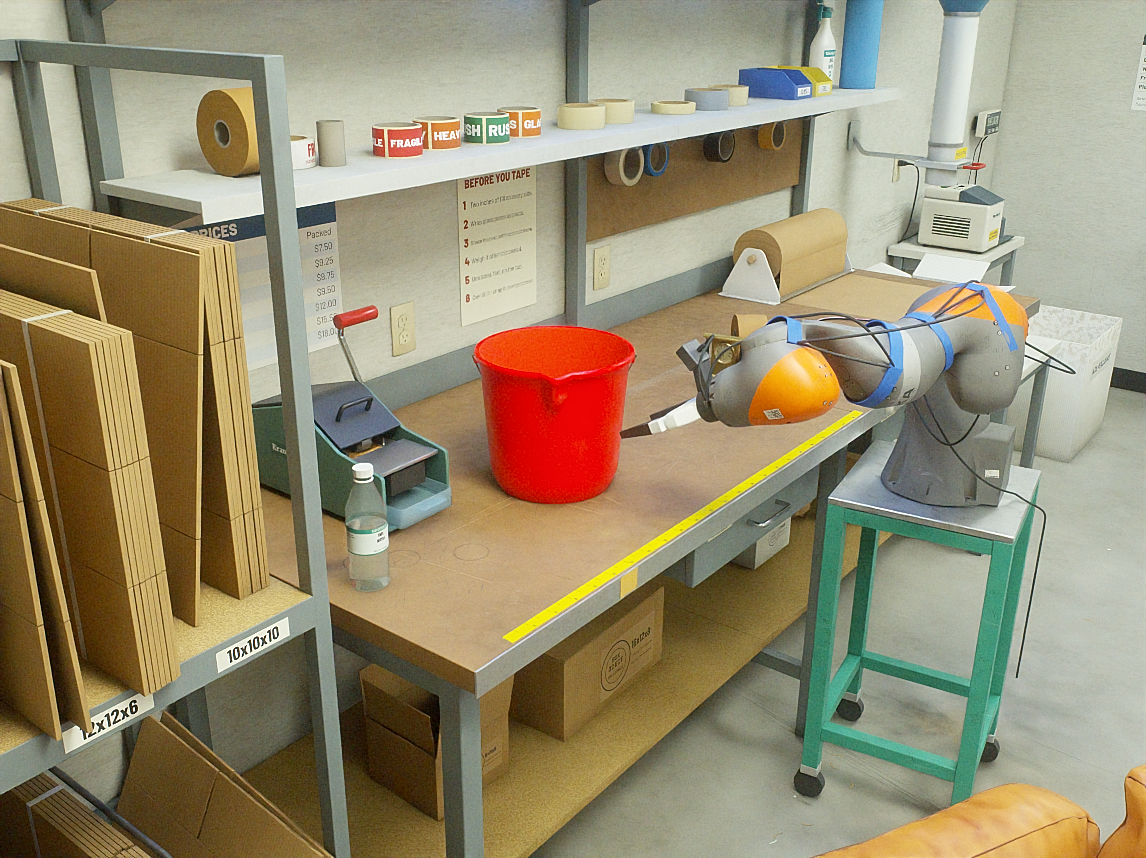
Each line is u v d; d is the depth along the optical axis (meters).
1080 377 4.420
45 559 1.231
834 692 2.712
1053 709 2.998
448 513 2.046
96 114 1.787
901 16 4.223
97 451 1.272
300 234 2.222
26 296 1.430
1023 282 5.538
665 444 2.358
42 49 1.644
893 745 2.524
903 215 4.697
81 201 1.852
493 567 1.858
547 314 2.921
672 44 3.084
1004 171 5.442
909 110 4.490
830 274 3.688
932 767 2.472
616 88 2.930
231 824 1.928
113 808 2.147
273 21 2.062
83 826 1.713
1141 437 4.812
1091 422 4.715
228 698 2.358
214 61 1.405
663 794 2.675
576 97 2.745
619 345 2.149
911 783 2.717
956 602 3.516
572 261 2.902
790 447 2.347
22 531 1.205
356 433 2.005
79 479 1.320
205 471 1.554
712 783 2.713
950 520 2.283
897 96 3.561
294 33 2.104
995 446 2.318
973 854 1.476
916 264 4.596
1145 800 1.420
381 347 2.474
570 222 2.869
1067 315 4.860
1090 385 4.529
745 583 3.168
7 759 1.284
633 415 2.516
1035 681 3.119
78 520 1.353
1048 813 1.535
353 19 2.205
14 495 1.192
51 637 1.290
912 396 1.819
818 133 3.905
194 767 2.014
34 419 1.349
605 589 1.802
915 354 1.790
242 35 2.018
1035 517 4.081
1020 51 5.242
